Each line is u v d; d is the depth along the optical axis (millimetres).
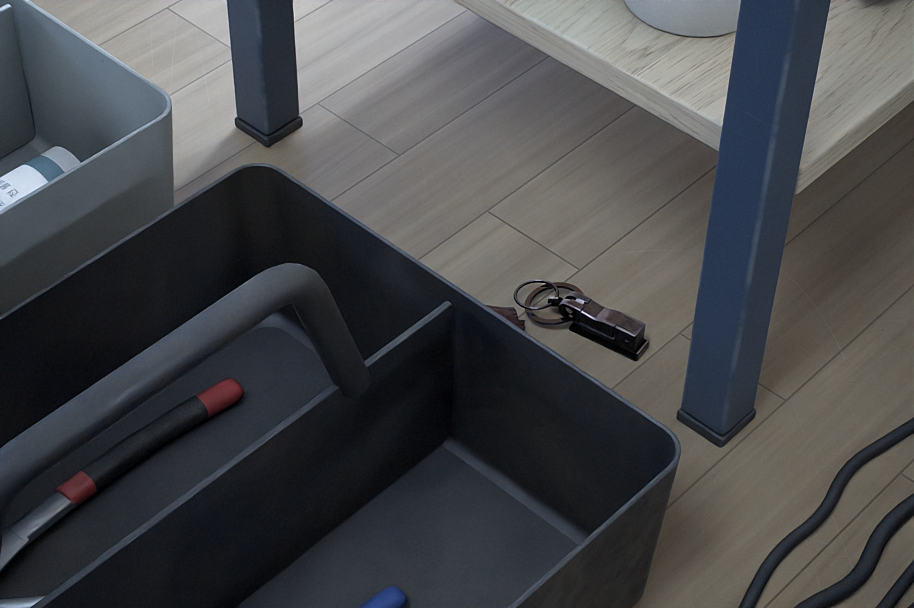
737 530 959
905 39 962
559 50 968
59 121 1137
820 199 1143
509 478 973
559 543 948
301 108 1200
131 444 973
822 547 952
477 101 1207
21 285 1007
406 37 1255
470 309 926
